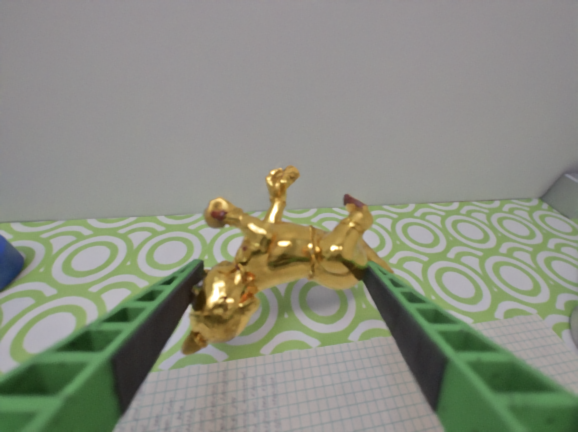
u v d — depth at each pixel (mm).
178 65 148
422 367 71
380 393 131
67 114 155
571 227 256
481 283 192
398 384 135
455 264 204
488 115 207
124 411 63
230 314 100
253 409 122
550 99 207
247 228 99
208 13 135
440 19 155
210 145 184
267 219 134
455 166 238
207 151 187
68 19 127
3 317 144
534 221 258
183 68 150
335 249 97
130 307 80
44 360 57
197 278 114
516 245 228
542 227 252
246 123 178
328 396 128
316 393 129
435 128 207
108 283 166
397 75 173
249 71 157
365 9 146
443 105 194
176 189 204
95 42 135
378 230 228
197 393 125
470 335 72
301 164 208
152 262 181
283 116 179
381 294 103
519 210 271
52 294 157
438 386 64
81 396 51
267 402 124
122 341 64
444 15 154
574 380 144
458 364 59
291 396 127
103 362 57
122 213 210
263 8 138
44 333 140
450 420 61
